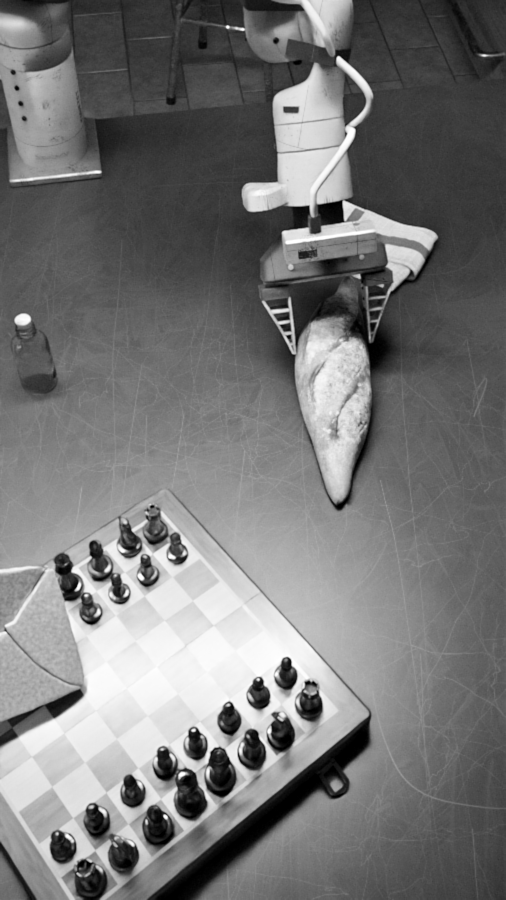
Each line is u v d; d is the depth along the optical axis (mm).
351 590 923
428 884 769
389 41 2840
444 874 774
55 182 1272
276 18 921
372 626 901
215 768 754
